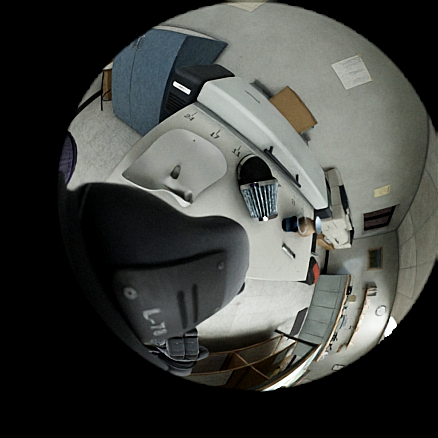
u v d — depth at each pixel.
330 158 0.982
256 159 0.240
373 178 0.896
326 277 2.125
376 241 1.861
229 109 0.252
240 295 1.049
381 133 0.496
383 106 0.312
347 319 1.052
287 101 0.469
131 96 0.347
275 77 0.543
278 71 0.496
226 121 0.288
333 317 1.246
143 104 0.441
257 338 0.887
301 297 1.751
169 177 0.166
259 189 0.225
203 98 0.229
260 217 0.245
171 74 0.304
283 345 1.047
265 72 0.524
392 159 0.582
